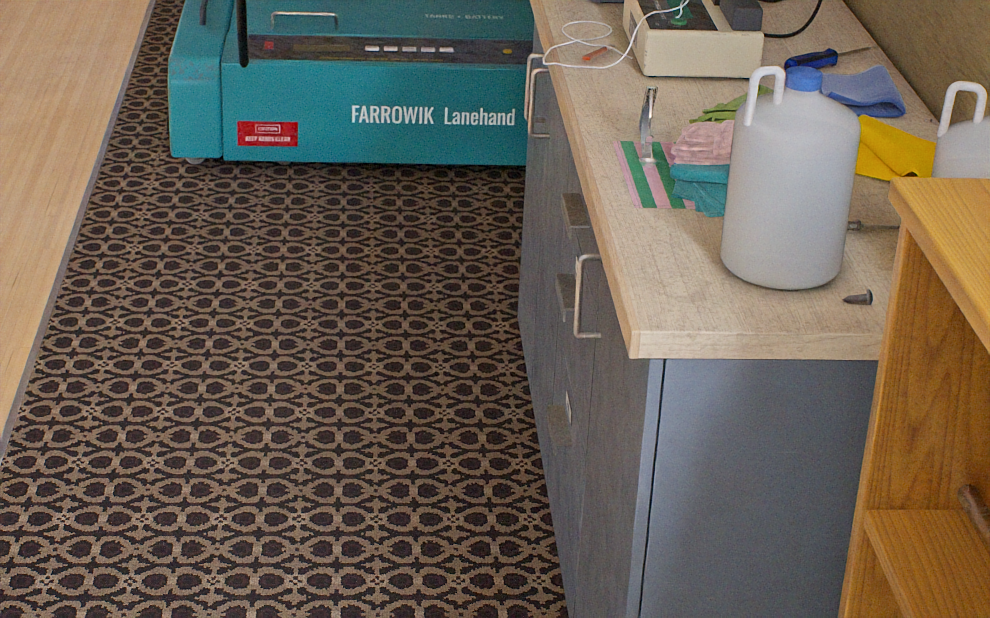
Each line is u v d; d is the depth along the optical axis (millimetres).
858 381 2251
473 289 4324
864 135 2780
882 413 1997
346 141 4809
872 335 2222
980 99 2206
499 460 3635
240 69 4701
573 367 2976
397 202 4768
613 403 2522
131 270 4335
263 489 3501
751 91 2227
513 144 4844
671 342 2209
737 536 2345
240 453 3615
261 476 3543
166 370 3905
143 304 4179
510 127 4821
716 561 2361
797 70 2256
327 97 4750
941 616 1876
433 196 4814
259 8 5110
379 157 4836
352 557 3310
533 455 3657
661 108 2899
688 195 2570
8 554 3272
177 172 4884
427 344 4064
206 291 4253
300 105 4756
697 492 2310
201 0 5152
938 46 2945
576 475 2923
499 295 4301
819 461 2301
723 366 2229
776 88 2244
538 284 3543
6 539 3314
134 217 4610
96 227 4546
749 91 2230
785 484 2313
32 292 4209
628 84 2994
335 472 3567
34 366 3896
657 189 2597
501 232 4626
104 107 5295
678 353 2216
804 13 3389
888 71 3111
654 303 2269
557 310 3214
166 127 5175
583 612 2819
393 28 5002
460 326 4150
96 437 3646
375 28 4995
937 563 1962
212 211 4664
